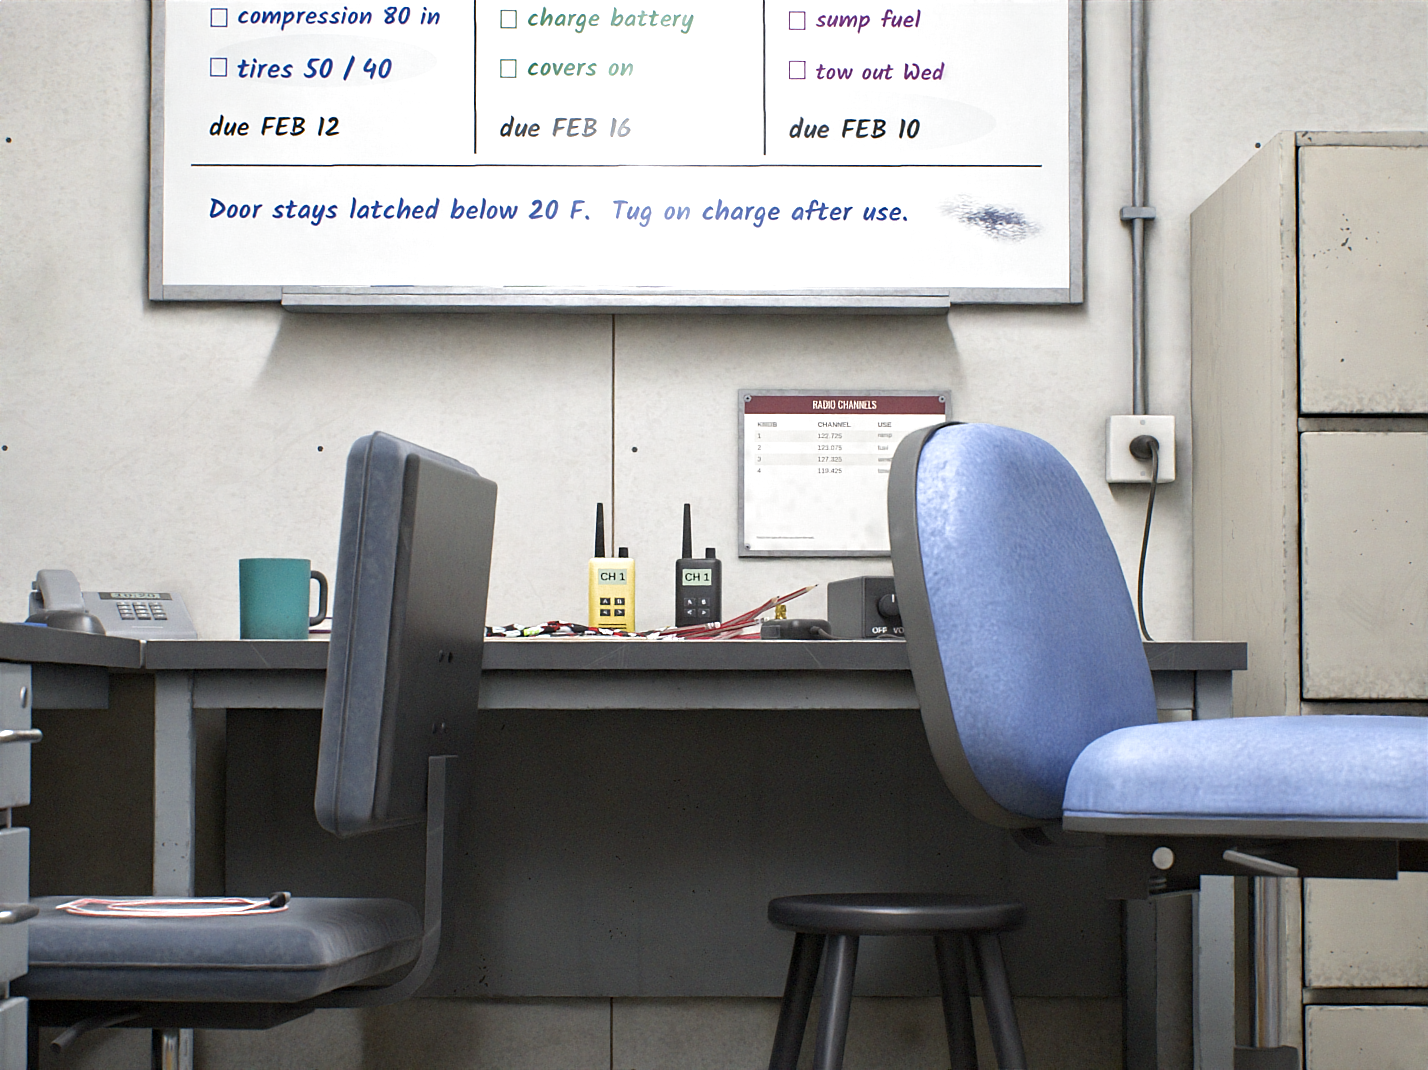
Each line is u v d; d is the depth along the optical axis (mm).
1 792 2788
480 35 4240
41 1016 3116
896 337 4248
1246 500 3845
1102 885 4165
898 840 4164
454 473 3152
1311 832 2868
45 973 2970
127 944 2965
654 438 4236
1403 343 3614
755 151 4238
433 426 4230
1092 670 3184
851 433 4234
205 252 4218
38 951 2972
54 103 4243
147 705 4204
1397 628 3597
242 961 2947
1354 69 4278
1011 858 4165
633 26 4244
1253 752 2918
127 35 4250
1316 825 2866
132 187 4239
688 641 3558
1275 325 3666
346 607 2981
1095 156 4266
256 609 3709
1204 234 4145
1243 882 3859
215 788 4200
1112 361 4252
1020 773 3047
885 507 4229
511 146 4233
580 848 4155
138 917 3064
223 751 4203
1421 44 4282
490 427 4232
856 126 4243
